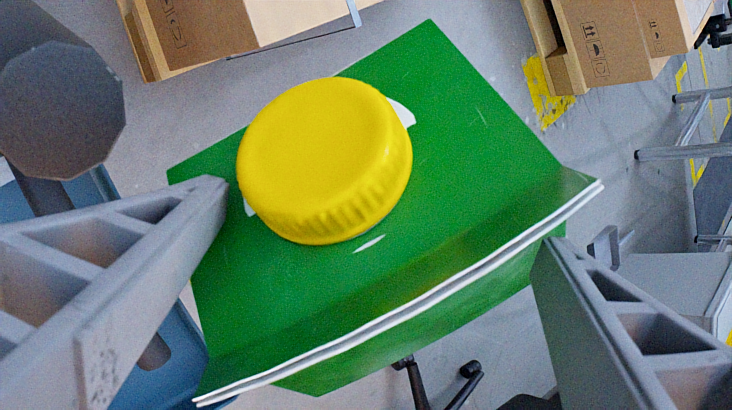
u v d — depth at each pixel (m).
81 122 0.089
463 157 0.090
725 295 1.288
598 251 1.771
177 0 0.859
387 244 0.084
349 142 0.090
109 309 0.051
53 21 0.109
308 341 0.069
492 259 0.068
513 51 1.684
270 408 1.080
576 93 1.651
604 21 1.508
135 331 0.058
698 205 2.323
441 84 0.105
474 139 0.092
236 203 0.103
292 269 0.087
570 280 0.071
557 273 0.076
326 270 0.085
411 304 0.066
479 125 0.094
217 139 1.173
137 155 1.082
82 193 0.336
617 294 0.068
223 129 1.184
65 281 0.055
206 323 0.085
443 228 0.082
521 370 1.488
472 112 0.097
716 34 2.084
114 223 0.071
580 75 1.624
